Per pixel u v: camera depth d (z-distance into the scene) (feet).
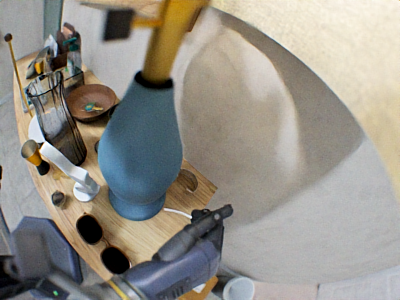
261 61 0.589
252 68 0.631
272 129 0.754
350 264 0.865
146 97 0.313
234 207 1.346
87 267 1.967
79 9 0.885
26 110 0.754
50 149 0.457
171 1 0.169
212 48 0.668
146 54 0.260
